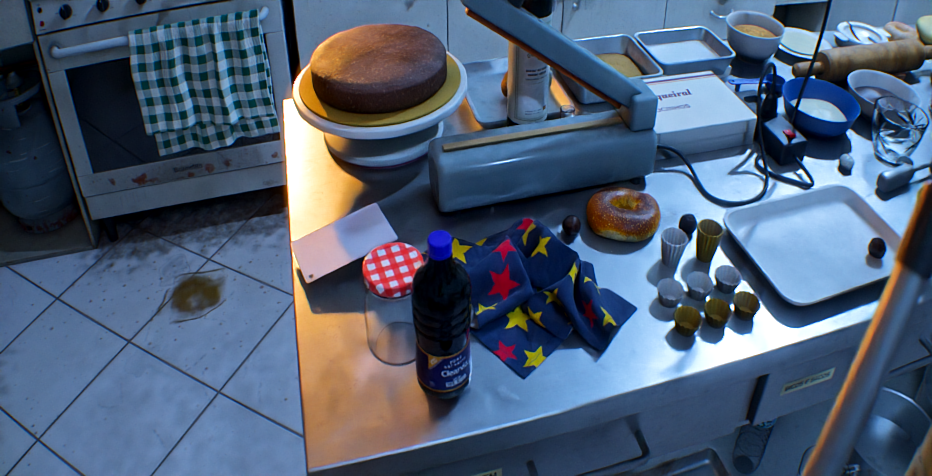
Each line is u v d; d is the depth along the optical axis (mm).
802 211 967
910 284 252
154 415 1806
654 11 2482
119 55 1991
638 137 977
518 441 727
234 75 2075
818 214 963
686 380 755
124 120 2097
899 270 256
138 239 2360
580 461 815
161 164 2204
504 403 730
